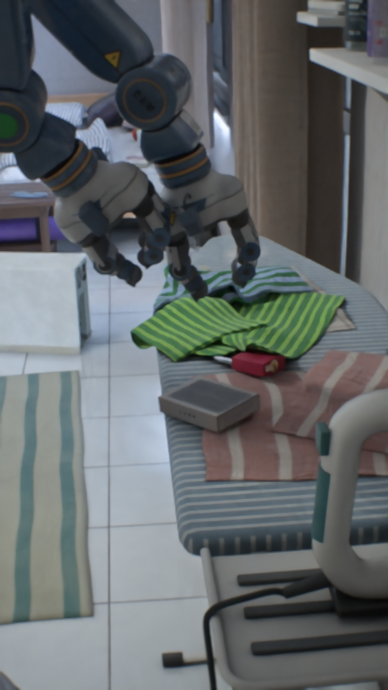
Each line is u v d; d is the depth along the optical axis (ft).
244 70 5.745
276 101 5.416
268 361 3.530
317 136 5.620
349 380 3.496
